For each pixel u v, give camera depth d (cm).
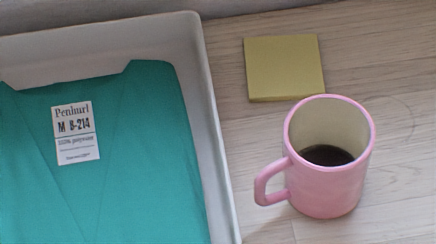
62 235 100.3
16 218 101.4
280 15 116.8
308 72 111.6
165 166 104.1
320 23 116.1
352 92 111.2
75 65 113.4
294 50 113.1
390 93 111.1
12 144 105.7
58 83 111.7
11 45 110.3
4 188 103.2
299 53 112.9
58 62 113.5
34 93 111.4
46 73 112.9
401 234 102.4
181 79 112.1
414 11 116.8
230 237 102.0
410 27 115.6
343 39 114.9
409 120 109.3
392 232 102.6
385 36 115.0
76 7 113.1
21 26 114.0
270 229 103.1
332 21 116.2
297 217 103.7
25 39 109.9
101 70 112.9
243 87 111.9
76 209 102.0
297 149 104.9
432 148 107.4
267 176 96.9
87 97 108.9
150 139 105.8
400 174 105.9
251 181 105.9
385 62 113.2
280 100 110.8
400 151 107.3
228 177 99.9
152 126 106.6
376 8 117.1
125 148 105.2
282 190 102.3
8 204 102.2
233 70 113.0
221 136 102.4
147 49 114.1
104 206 101.7
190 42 114.3
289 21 116.3
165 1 114.8
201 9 116.9
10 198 102.6
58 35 110.2
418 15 116.5
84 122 107.1
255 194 99.1
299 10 117.1
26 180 103.5
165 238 99.8
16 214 101.6
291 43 113.6
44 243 99.9
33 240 100.1
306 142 105.0
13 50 111.1
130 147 105.2
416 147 107.5
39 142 106.0
